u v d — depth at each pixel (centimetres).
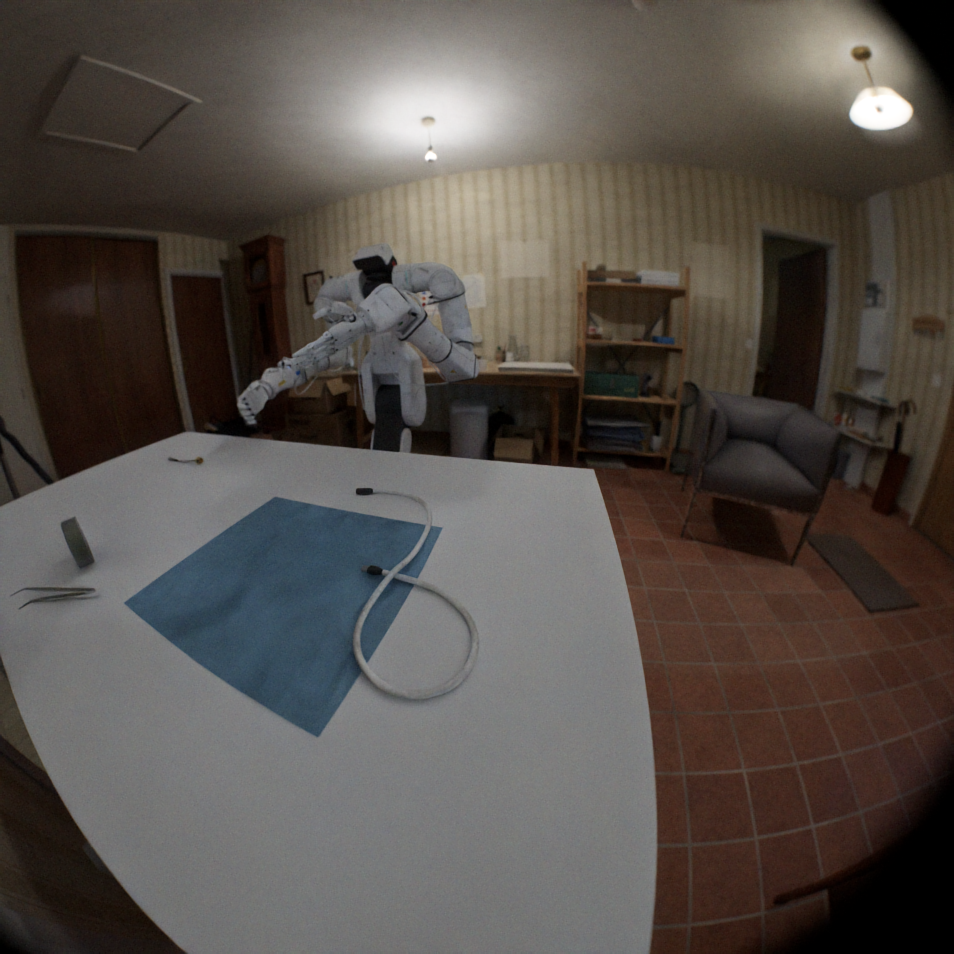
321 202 284.3
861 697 33.7
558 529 45.0
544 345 264.0
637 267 213.1
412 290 100.1
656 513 168.2
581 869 9.2
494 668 25.4
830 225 120.1
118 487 66.1
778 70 45.5
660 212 189.8
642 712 18.4
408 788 16.1
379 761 18.1
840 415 153.4
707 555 125.7
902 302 79.4
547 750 17.6
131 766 14.4
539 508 51.1
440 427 325.7
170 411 321.8
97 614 29.0
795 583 90.5
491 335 278.6
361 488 60.0
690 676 73.9
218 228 301.2
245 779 15.9
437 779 16.7
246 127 143.3
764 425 132.8
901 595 50.2
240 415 414.7
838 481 153.9
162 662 24.8
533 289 252.2
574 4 60.1
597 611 29.8
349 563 41.2
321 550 44.0
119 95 80.1
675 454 229.5
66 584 32.8
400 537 46.4
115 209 188.8
